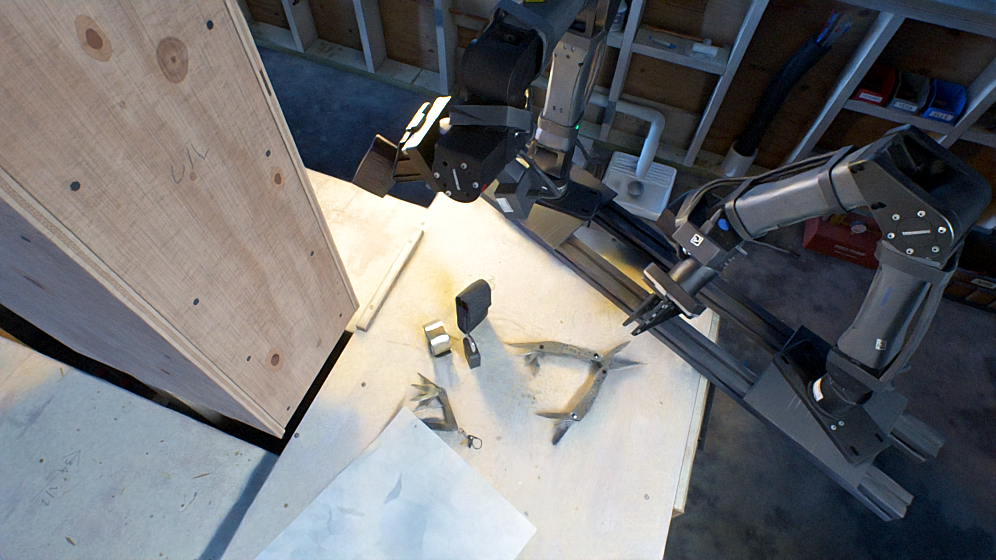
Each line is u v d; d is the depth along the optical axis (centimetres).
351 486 78.6
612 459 82.4
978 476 183.4
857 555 169.2
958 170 55.3
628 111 241.1
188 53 39.5
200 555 76.7
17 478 81.0
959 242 57.0
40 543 76.7
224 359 55.7
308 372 74.8
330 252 69.5
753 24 188.0
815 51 190.5
